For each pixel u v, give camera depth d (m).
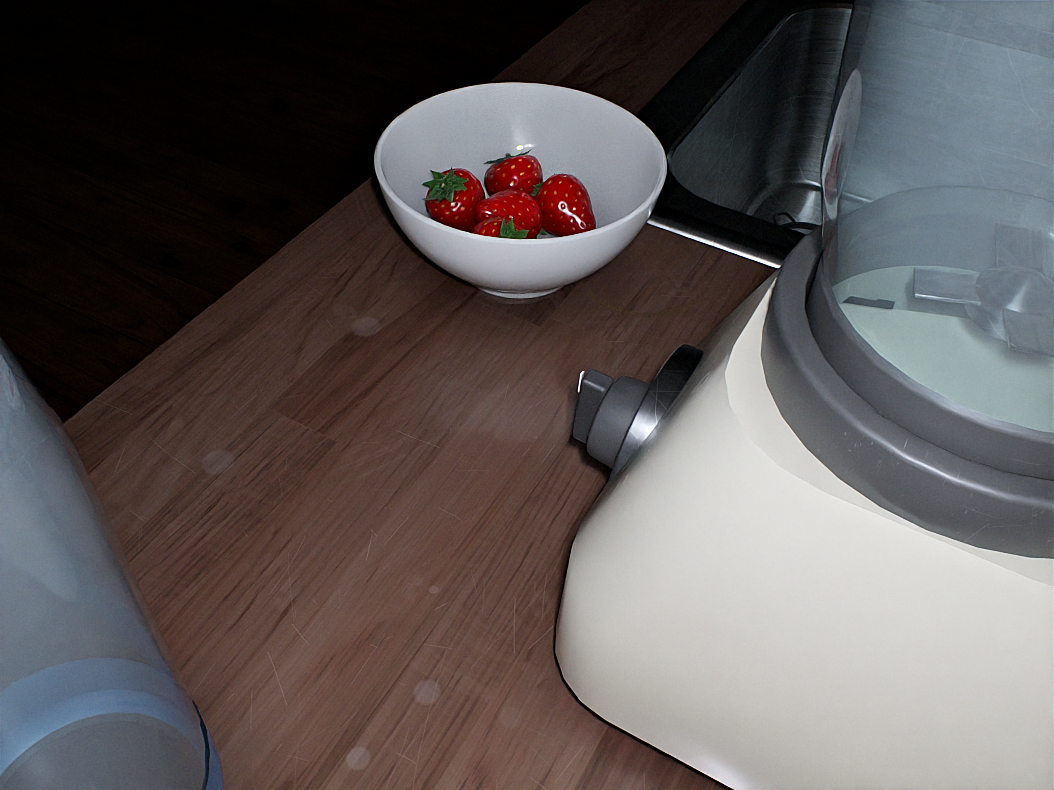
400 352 0.489
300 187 2.180
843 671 0.267
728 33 0.740
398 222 0.480
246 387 0.468
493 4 2.869
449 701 0.359
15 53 2.568
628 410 0.352
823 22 0.798
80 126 2.328
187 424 0.450
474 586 0.394
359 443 0.446
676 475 0.283
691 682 0.296
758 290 0.330
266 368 0.478
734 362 0.281
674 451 0.288
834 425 0.245
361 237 0.554
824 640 0.266
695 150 0.670
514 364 0.485
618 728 0.354
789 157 0.874
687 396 0.304
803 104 0.842
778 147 0.861
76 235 2.032
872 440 0.237
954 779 0.264
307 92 2.475
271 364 0.480
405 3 2.854
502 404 0.466
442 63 2.605
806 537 0.256
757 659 0.280
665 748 0.328
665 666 0.298
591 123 0.546
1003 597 0.237
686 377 0.337
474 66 2.599
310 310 0.509
